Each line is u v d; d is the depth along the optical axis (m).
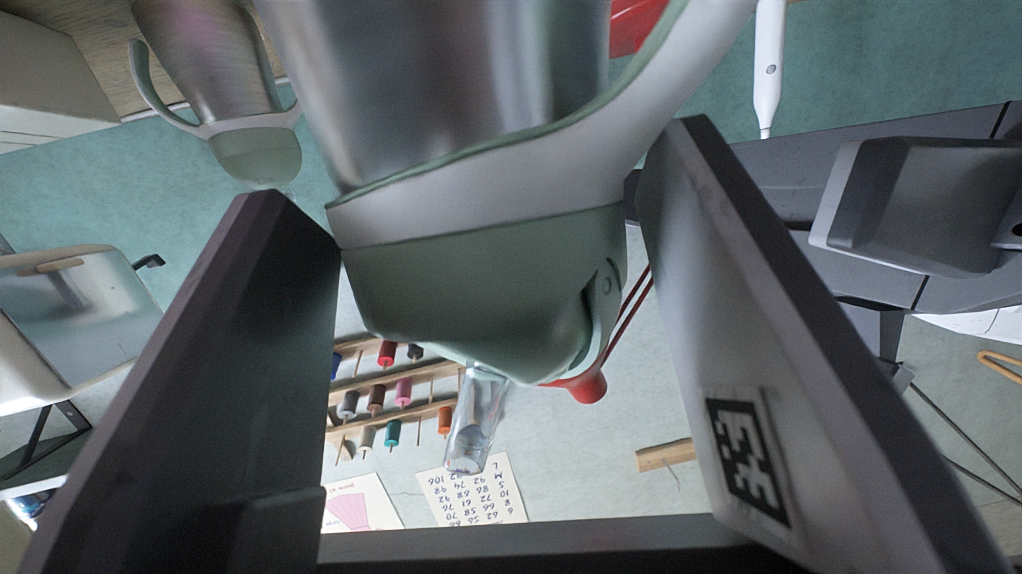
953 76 0.521
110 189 0.476
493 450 0.700
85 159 0.461
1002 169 0.067
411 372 0.588
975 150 0.061
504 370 0.062
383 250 0.051
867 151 0.058
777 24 0.345
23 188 0.467
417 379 0.598
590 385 0.403
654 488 0.782
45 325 0.213
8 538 0.628
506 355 0.059
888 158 0.056
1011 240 0.072
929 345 0.704
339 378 0.612
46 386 0.211
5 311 0.198
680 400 0.697
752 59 0.487
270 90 0.276
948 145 0.058
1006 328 0.186
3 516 0.628
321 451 0.059
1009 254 0.078
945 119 0.087
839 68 0.502
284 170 0.286
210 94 0.249
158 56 0.242
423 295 0.051
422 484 0.713
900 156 0.055
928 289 0.090
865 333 0.149
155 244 0.506
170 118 0.265
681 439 0.735
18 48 0.220
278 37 0.051
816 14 0.473
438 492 0.725
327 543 0.058
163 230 0.500
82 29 0.262
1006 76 0.527
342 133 0.050
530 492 0.752
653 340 0.639
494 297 0.050
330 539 0.061
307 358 0.059
